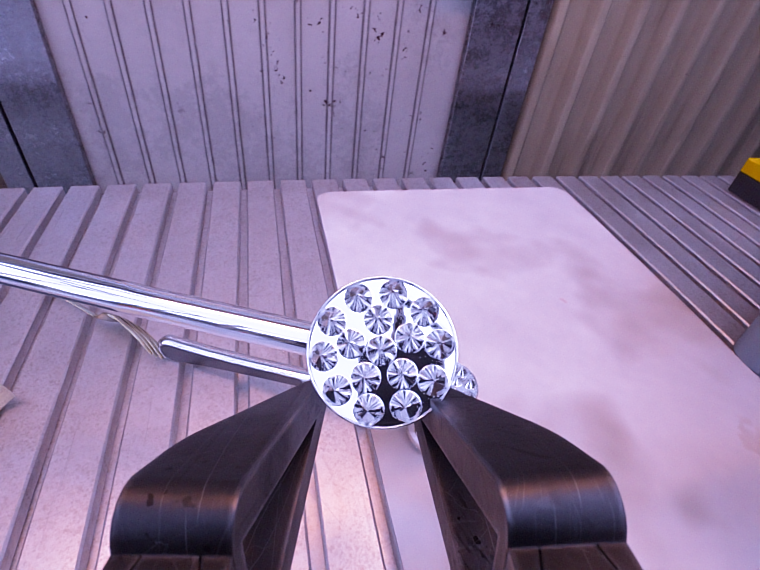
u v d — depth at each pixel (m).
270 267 0.406
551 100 0.774
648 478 0.277
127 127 0.652
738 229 0.559
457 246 0.456
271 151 0.724
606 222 0.535
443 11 0.635
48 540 0.220
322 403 0.134
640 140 0.867
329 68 0.655
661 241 0.513
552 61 0.725
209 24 0.585
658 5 0.695
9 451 0.253
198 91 0.637
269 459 0.081
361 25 0.626
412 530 0.240
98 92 0.612
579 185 0.606
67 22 0.548
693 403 0.327
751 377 0.353
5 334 0.317
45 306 0.351
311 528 0.250
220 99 0.654
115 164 0.683
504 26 0.656
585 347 0.362
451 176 0.822
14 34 0.535
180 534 0.064
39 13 0.535
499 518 0.067
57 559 0.214
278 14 0.595
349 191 0.521
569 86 0.748
